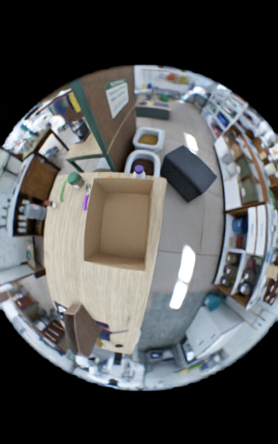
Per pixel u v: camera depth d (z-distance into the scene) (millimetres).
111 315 438
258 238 586
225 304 1041
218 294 1277
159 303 1276
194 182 910
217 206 1340
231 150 889
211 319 846
